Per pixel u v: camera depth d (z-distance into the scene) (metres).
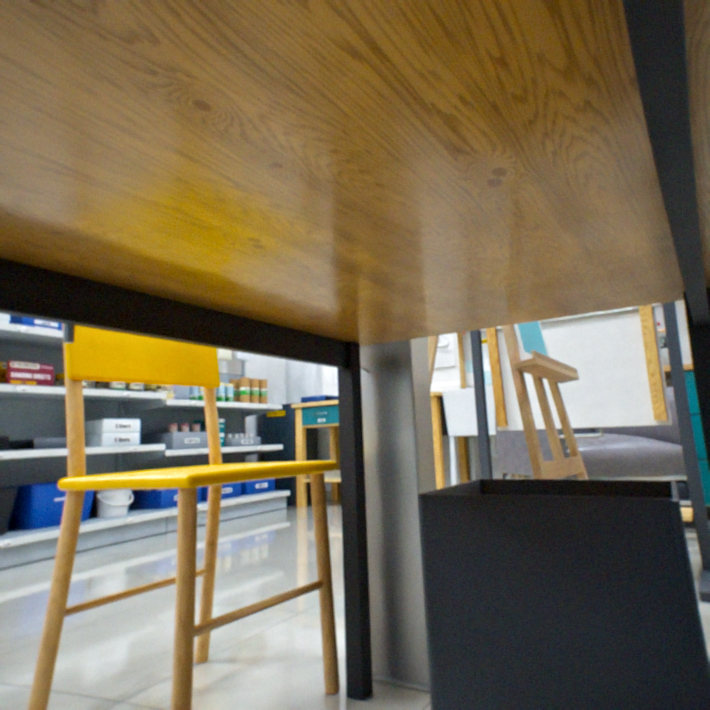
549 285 0.893
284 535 3.326
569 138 0.463
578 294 0.960
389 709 1.139
